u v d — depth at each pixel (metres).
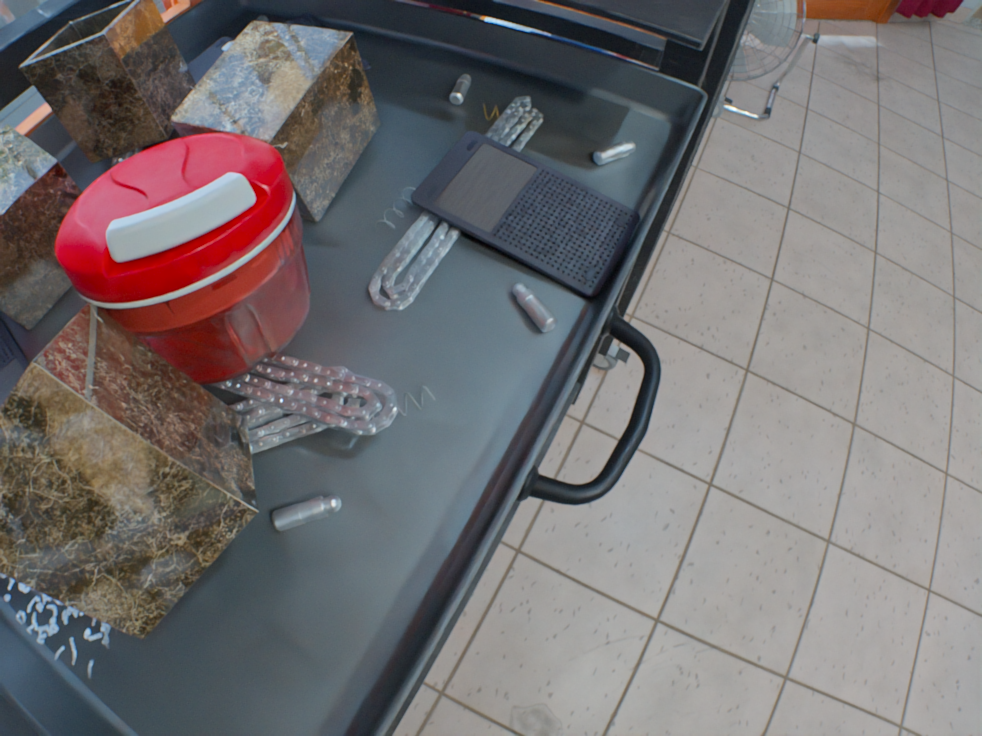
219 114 0.291
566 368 0.307
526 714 0.836
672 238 1.303
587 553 0.964
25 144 0.289
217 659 0.237
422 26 0.455
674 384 1.119
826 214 1.356
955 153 1.534
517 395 0.302
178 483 0.180
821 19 1.937
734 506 0.996
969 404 1.081
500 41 0.433
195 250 0.210
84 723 0.206
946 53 1.882
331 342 0.319
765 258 1.277
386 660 0.239
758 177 1.415
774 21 1.339
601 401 1.104
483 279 0.339
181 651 0.238
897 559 0.925
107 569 0.177
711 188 1.388
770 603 0.907
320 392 0.289
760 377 1.127
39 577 0.165
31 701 0.196
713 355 1.152
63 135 0.409
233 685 0.231
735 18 0.412
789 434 1.062
